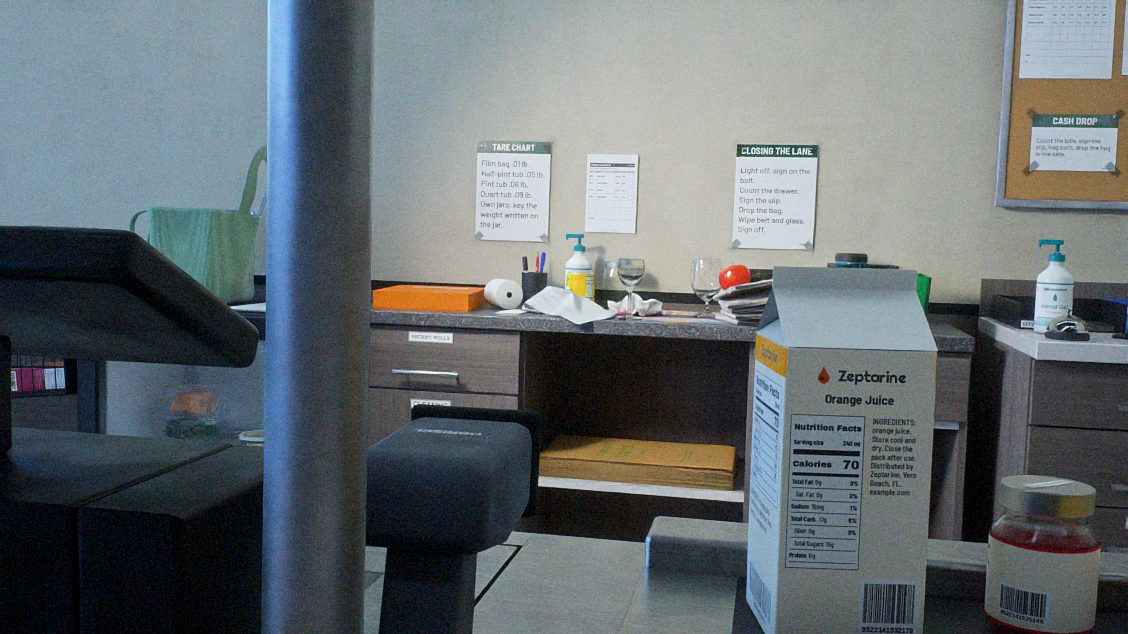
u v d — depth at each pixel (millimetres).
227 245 2995
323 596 345
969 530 2914
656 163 3073
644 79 3064
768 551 732
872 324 719
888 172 2961
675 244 3077
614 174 3090
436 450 472
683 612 779
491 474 460
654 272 3093
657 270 3091
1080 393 2285
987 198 2920
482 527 453
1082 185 2840
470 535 451
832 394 702
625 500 3123
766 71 3002
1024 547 722
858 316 724
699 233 3063
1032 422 2306
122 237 421
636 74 3067
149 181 3361
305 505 342
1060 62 2829
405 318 2769
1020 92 2853
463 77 3159
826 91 2977
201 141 3321
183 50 3313
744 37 3007
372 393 2821
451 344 2774
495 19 3131
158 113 3341
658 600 801
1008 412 2503
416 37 3177
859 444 705
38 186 3432
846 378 702
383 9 3190
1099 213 2872
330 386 341
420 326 2791
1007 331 2553
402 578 471
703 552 868
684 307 3081
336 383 341
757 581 766
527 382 2796
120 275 418
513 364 2747
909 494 708
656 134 3068
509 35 3127
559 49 3103
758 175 3017
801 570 710
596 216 3107
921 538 710
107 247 420
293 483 341
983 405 2797
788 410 702
